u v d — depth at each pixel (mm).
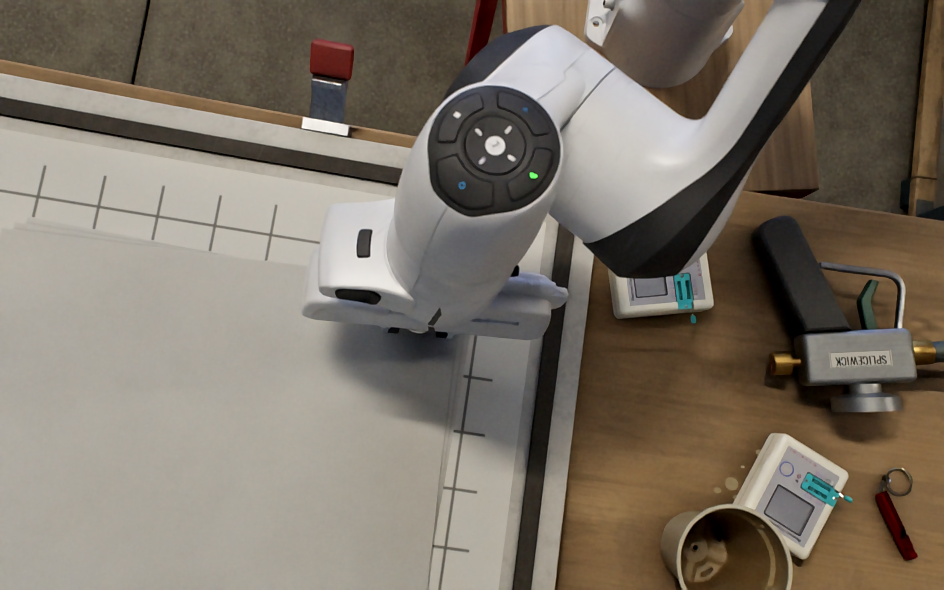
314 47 693
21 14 1606
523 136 392
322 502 671
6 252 679
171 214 699
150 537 657
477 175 387
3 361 666
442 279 457
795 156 982
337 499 673
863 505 735
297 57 1643
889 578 728
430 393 692
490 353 706
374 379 689
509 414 700
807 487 705
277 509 668
